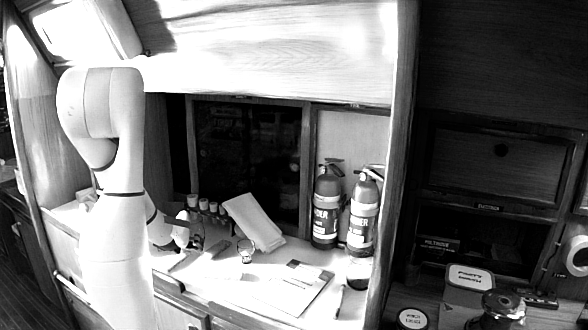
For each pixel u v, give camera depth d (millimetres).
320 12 632
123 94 345
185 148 1803
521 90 564
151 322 375
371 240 982
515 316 576
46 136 1245
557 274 787
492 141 793
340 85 752
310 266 969
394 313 825
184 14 765
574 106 526
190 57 873
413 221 952
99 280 334
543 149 733
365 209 938
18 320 1577
